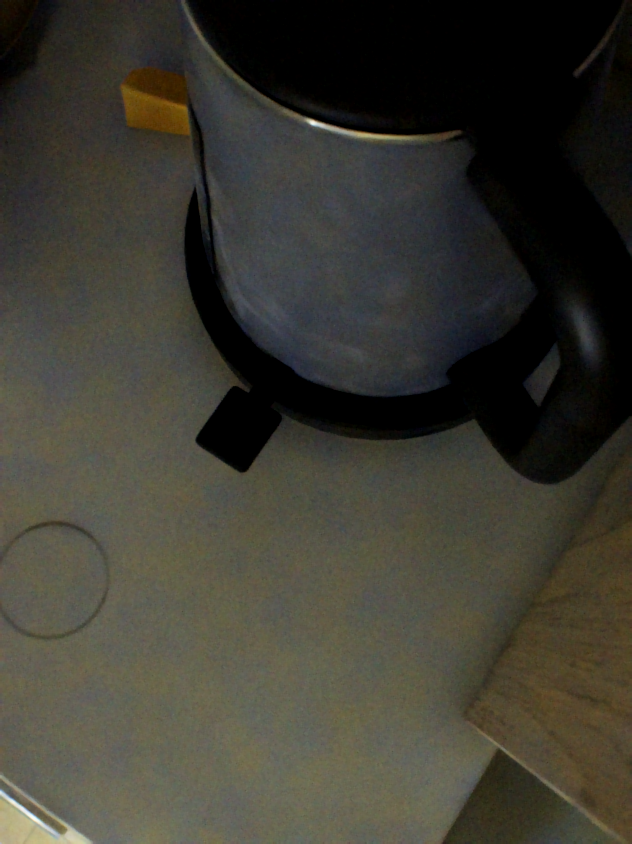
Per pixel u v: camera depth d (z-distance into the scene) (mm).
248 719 401
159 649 409
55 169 461
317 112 224
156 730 401
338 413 409
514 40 221
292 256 298
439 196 252
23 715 404
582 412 251
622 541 306
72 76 472
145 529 420
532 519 416
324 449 426
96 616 413
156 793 396
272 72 224
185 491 424
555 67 223
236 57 226
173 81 443
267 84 225
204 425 389
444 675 403
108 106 468
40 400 435
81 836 393
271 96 229
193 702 403
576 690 246
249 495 422
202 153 298
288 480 423
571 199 227
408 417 408
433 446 425
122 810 394
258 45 224
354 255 283
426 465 423
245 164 266
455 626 407
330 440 427
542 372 431
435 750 396
